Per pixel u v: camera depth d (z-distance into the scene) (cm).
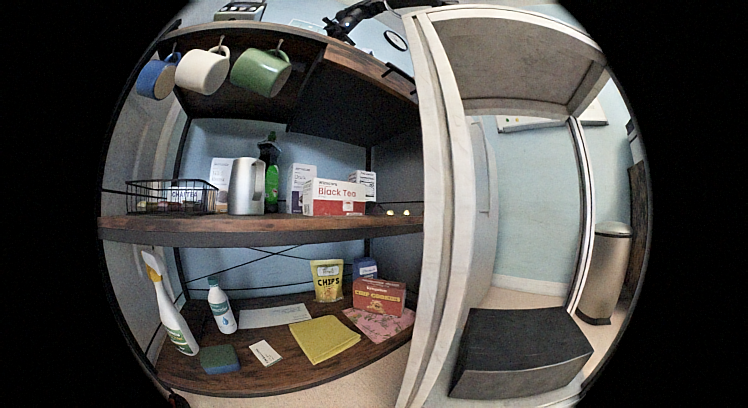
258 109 40.7
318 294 51.2
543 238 57.3
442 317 11.4
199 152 33.8
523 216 68.8
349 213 36.5
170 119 19.4
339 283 54.5
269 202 42.0
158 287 8.8
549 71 9.7
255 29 10.3
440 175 11.8
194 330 16.5
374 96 34.1
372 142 64.7
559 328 10.7
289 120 43.2
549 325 13.4
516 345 13.8
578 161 16.6
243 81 15.2
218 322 22.1
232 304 36.7
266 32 12.3
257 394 11.0
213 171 28.6
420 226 35.9
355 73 25.1
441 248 11.9
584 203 15.9
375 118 45.3
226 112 35.4
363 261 60.9
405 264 62.7
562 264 44.5
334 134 56.1
